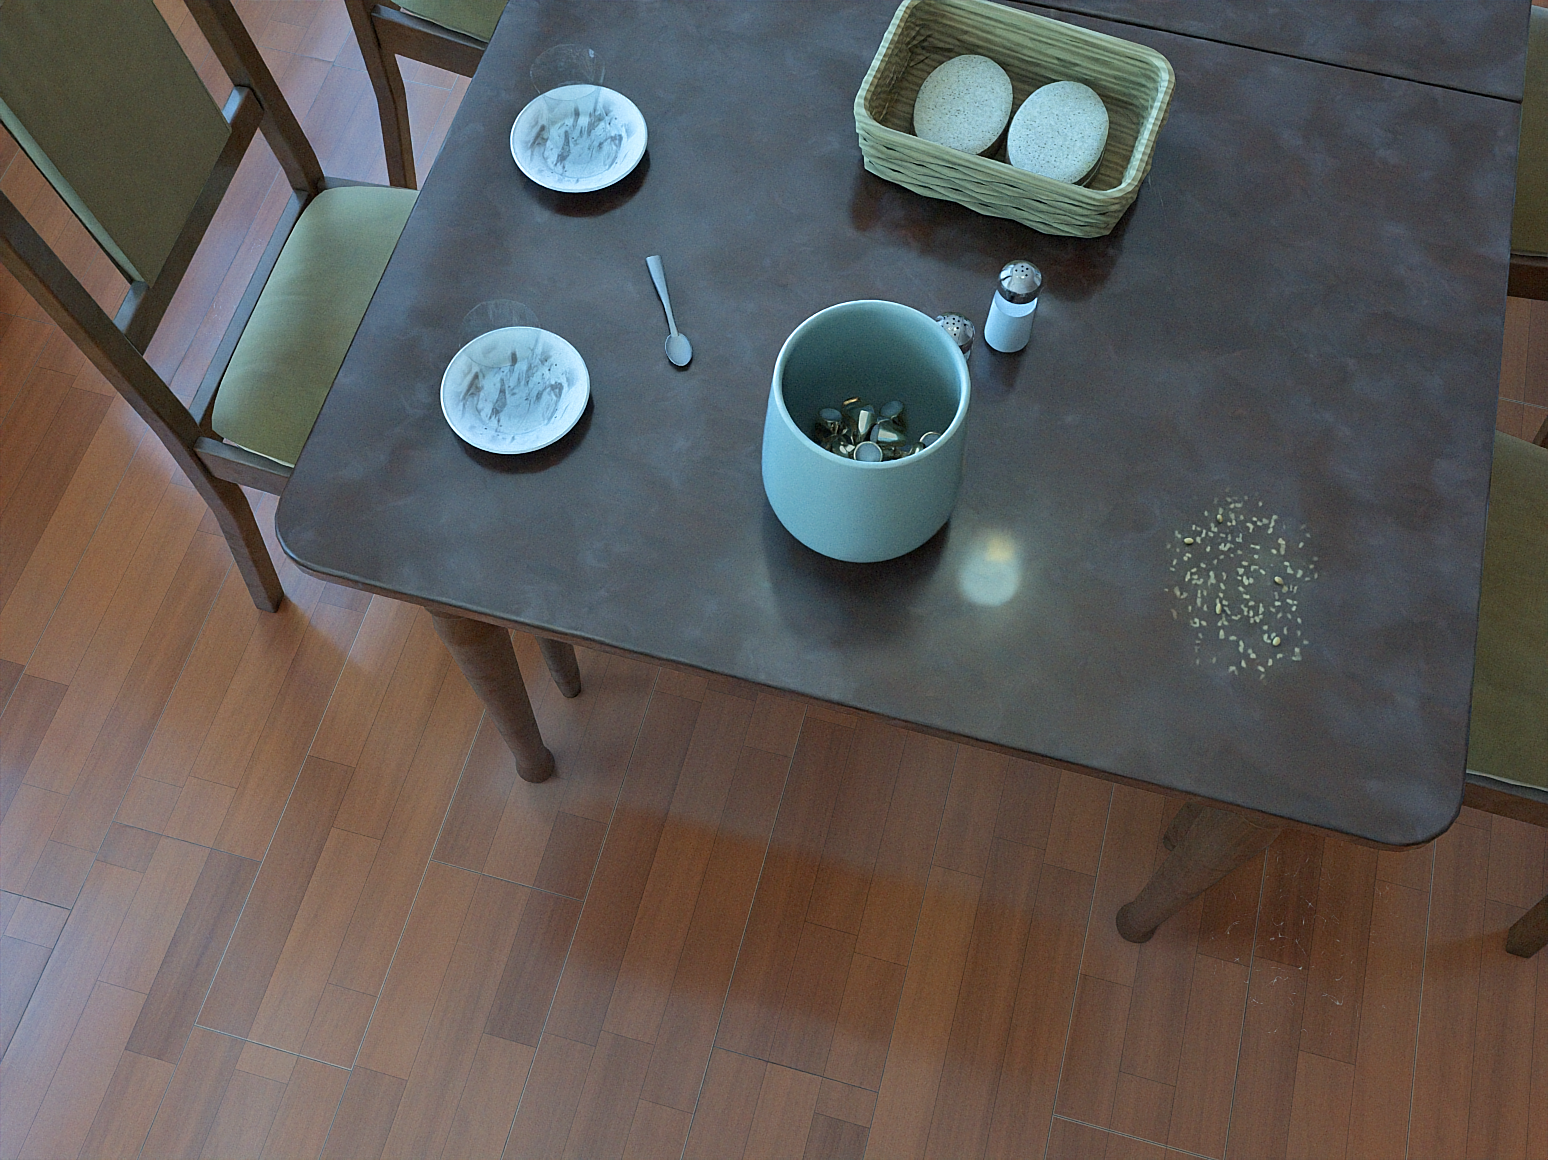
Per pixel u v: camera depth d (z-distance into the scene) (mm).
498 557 1149
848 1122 1702
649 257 1260
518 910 1799
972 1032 1743
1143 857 1828
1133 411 1204
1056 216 1244
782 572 1145
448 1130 1697
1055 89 1296
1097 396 1210
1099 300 1248
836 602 1135
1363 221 1282
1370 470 1183
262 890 1808
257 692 1911
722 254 1266
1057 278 1257
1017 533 1159
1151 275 1258
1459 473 1182
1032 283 1153
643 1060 1728
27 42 1245
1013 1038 1740
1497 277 1259
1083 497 1172
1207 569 1147
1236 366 1222
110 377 1444
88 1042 1734
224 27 1491
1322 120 1327
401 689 1914
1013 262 1161
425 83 2323
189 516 2014
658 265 1256
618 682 1919
